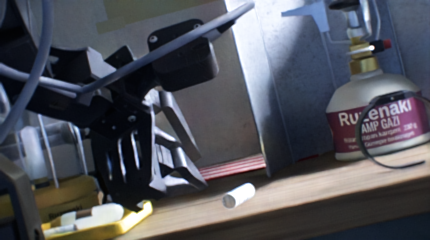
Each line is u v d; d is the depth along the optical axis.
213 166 1.361
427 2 1.140
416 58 1.167
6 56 0.694
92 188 1.166
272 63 1.160
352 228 0.826
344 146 1.044
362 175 0.907
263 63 1.141
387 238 0.853
